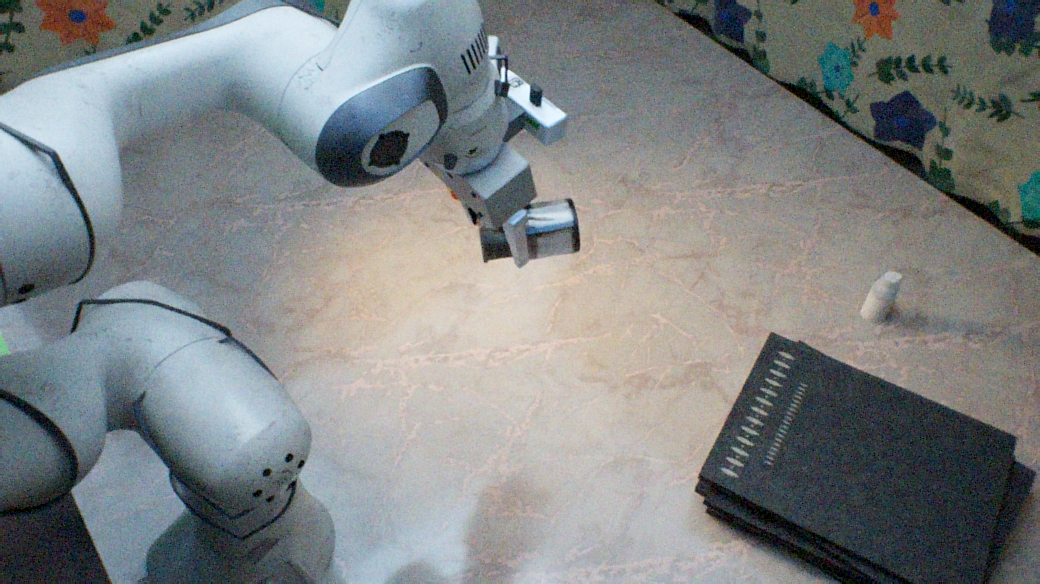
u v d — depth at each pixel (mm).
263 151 1460
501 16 1720
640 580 993
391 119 606
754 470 1001
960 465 1007
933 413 1051
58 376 627
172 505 1050
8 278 467
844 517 965
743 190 1405
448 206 1379
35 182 463
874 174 1431
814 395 1067
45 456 605
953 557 936
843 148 1472
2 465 582
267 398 707
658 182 1417
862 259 1310
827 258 1311
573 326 1226
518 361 1187
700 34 1684
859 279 1285
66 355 649
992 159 1332
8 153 459
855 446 1022
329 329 1221
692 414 1134
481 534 1027
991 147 1320
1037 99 1234
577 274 1289
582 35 1680
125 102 583
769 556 1012
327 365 1181
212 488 683
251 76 636
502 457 1093
